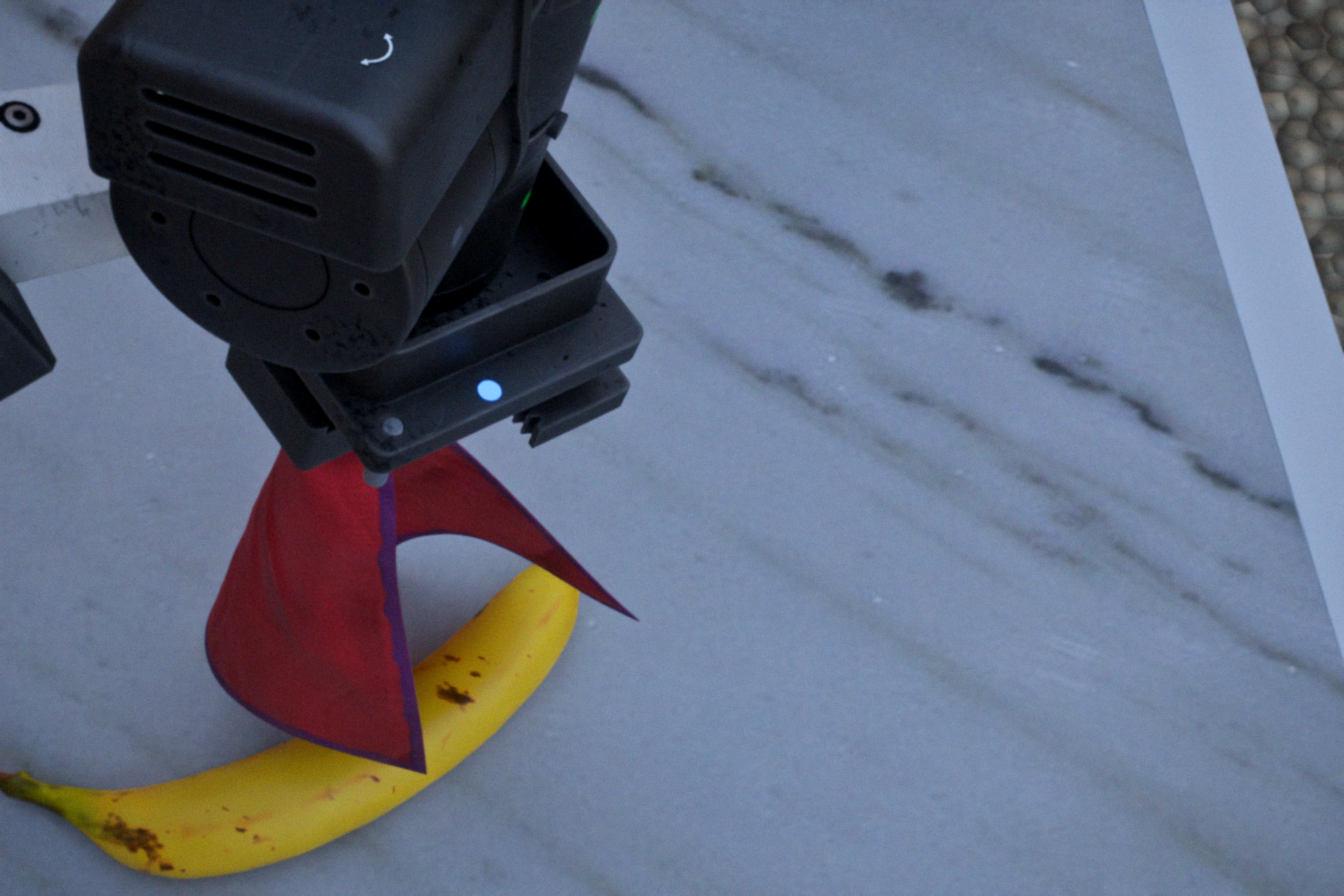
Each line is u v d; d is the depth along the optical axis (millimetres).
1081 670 761
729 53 851
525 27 431
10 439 792
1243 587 772
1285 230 826
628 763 748
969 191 829
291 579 638
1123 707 756
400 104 392
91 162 414
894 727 753
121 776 747
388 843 738
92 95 401
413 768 687
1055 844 738
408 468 671
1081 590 771
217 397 798
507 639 738
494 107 433
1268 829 740
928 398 798
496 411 521
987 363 803
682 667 761
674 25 856
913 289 814
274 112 389
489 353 525
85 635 765
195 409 796
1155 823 741
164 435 792
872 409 796
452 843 738
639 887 733
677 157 834
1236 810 743
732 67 849
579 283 525
